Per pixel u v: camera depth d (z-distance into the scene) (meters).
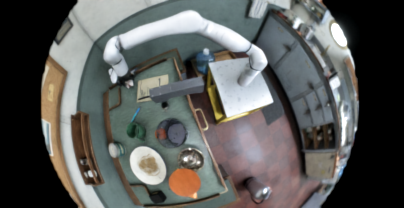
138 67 0.974
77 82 0.311
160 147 0.506
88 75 0.434
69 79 0.228
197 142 0.513
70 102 0.237
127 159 0.478
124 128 0.532
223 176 0.759
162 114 0.555
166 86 0.471
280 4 0.608
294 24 0.586
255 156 1.126
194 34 1.022
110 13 0.352
